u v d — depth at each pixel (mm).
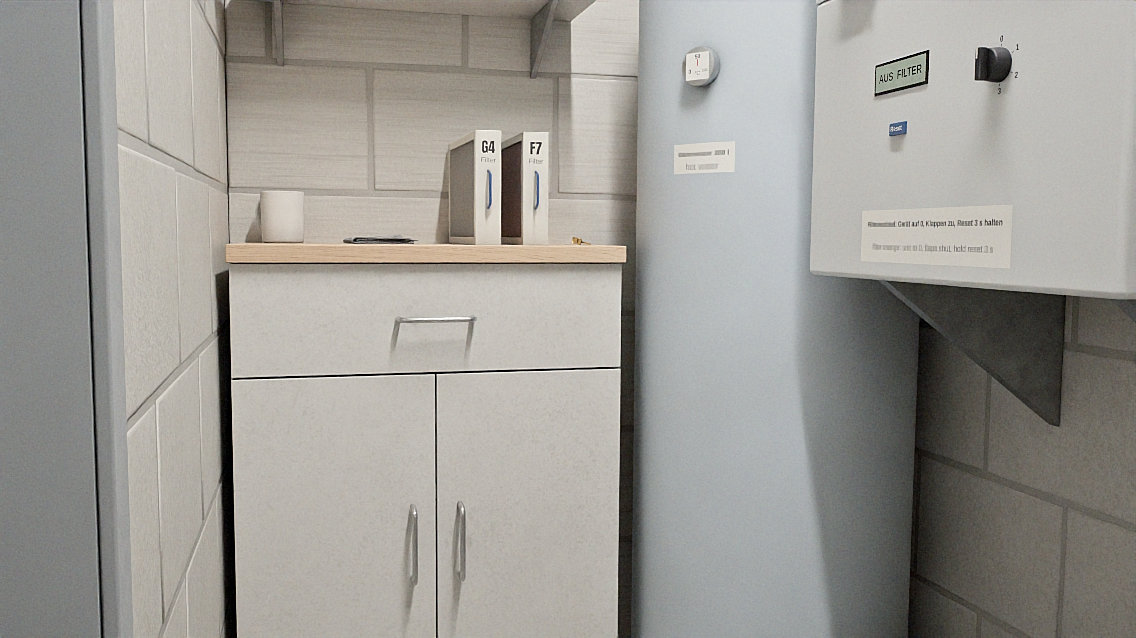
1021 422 1613
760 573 1629
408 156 1936
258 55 1850
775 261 1583
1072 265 973
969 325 1470
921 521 1884
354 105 1902
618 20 2022
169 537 1059
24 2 666
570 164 2021
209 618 1433
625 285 2075
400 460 1675
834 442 1607
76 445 698
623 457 2107
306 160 1888
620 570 2126
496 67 1966
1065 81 978
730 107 1589
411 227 1950
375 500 1670
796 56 1550
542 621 1766
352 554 1668
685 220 1655
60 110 677
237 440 1603
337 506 1654
